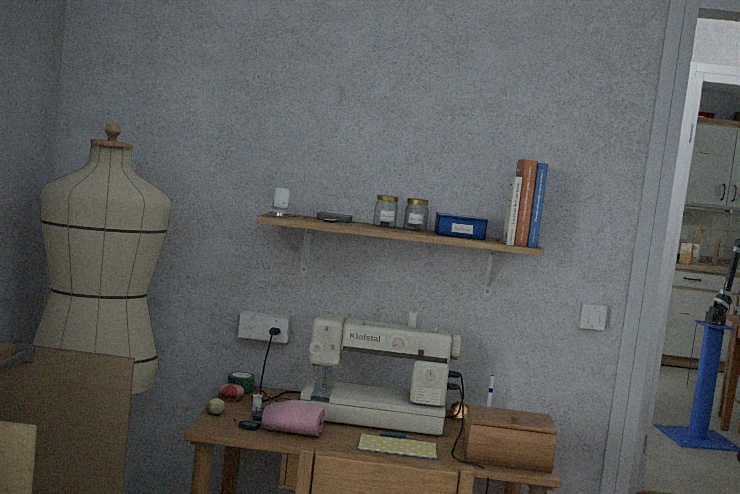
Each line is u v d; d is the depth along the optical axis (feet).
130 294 7.720
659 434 17.487
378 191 8.517
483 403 8.664
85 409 6.345
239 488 8.884
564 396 8.613
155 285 8.727
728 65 13.322
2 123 7.497
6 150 7.627
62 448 6.383
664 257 13.407
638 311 8.455
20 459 4.692
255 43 8.443
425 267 8.564
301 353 8.714
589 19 8.253
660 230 8.369
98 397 6.332
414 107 8.420
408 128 8.443
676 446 16.795
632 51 8.260
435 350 7.774
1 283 7.828
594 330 8.535
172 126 8.564
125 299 7.695
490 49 8.329
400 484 6.079
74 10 8.506
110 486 6.391
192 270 8.692
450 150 8.441
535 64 8.320
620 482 8.626
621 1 8.222
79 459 6.386
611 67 8.285
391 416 7.736
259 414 7.690
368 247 8.575
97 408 6.340
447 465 7.038
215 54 8.474
